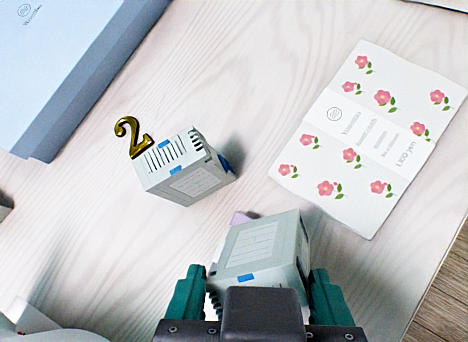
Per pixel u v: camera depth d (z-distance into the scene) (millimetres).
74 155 461
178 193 371
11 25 444
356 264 371
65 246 434
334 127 393
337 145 389
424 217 370
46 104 409
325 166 386
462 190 369
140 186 434
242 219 374
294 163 393
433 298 1084
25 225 450
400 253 366
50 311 418
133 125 448
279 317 158
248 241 299
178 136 337
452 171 375
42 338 343
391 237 371
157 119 451
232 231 330
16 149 408
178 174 334
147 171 336
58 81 412
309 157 392
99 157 453
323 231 384
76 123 465
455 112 375
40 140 428
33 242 443
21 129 406
